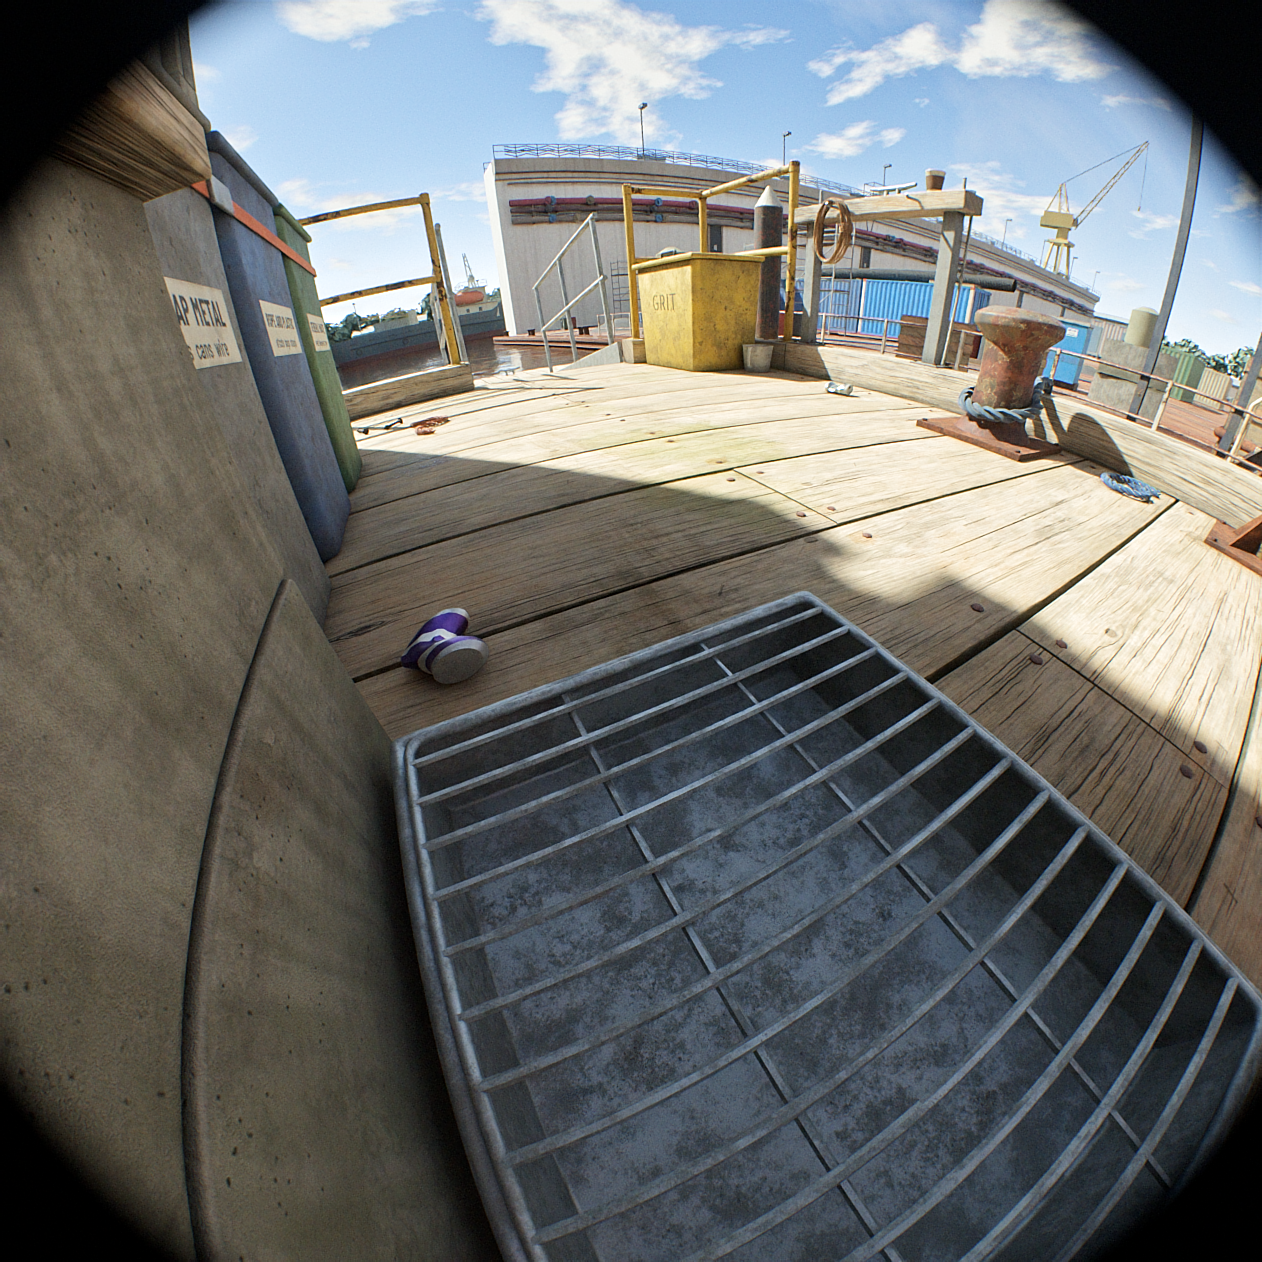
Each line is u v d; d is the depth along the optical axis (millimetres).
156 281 117
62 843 54
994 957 216
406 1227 80
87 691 73
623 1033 150
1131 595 514
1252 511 664
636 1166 160
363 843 212
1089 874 190
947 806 290
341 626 565
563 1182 152
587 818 326
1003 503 772
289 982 107
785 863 200
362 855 204
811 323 1924
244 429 405
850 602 535
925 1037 191
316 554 602
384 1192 84
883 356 1670
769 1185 147
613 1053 206
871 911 254
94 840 63
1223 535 660
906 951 231
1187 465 795
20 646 56
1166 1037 137
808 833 303
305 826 162
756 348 2014
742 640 329
